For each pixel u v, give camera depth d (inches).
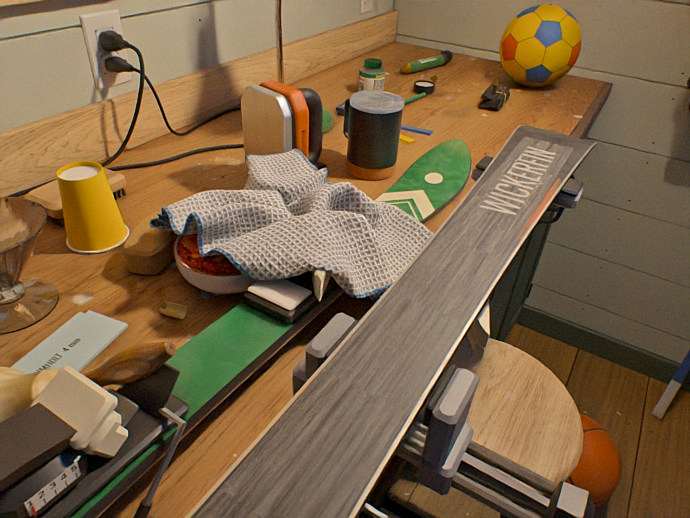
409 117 42.98
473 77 53.16
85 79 31.89
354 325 14.71
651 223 58.91
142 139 36.14
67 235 25.75
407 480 54.31
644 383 66.79
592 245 63.87
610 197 59.95
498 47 58.52
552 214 61.01
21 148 29.11
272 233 21.44
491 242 18.20
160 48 35.83
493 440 30.81
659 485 55.18
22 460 11.63
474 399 33.27
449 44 61.34
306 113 29.02
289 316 19.65
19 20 27.54
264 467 10.80
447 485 13.60
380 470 10.87
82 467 13.00
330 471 10.80
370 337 14.07
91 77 32.18
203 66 39.79
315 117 31.81
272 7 44.19
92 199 24.42
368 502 36.42
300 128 29.19
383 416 11.98
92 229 25.04
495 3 56.48
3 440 12.03
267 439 11.35
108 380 14.98
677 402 64.51
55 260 25.01
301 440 11.37
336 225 21.92
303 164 27.71
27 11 27.72
